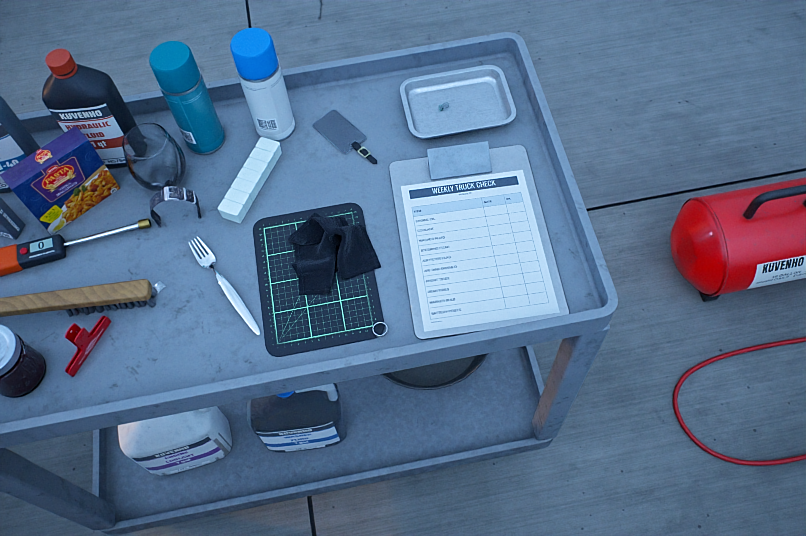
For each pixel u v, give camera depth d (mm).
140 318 1128
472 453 1618
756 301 1977
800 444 1796
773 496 1741
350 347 1093
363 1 2558
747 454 1789
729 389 1866
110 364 1094
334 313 1118
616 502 1747
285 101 1218
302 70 1299
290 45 2473
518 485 1773
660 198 2140
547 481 1775
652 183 2165
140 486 1650
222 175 1248
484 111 1288
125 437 1494
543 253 1152
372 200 1214
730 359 1903
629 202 2150
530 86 1278
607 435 1822
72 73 1091
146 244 1189
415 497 1768
